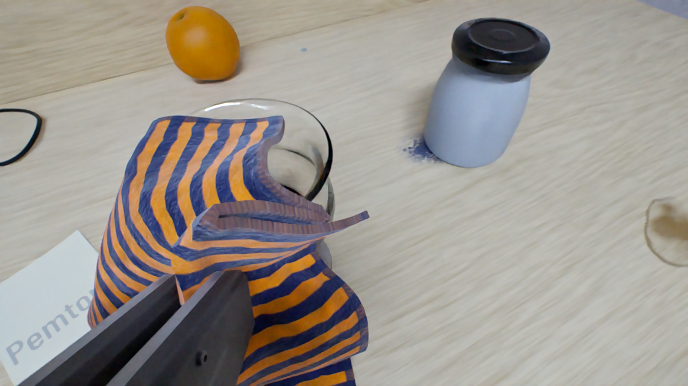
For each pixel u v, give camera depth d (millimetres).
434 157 264
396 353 173
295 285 110
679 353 171
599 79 330
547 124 288
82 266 206
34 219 231
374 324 182
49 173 259
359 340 128
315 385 161
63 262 208
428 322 182
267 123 133
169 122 128
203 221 64
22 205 239
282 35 396
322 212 93
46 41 298
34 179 255
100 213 233
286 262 113
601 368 167
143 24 322
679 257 205
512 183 245
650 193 237
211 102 315
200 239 68
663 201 233
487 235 217
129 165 114
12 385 166
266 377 110
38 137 286
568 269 201
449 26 409
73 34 303
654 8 433
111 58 331
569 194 238
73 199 242
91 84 338
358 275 201
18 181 254
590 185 243
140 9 313
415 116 297
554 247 211
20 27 283
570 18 418
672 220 222
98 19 303
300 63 358
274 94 322
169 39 293
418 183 247
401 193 241
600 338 176
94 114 306
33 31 288
